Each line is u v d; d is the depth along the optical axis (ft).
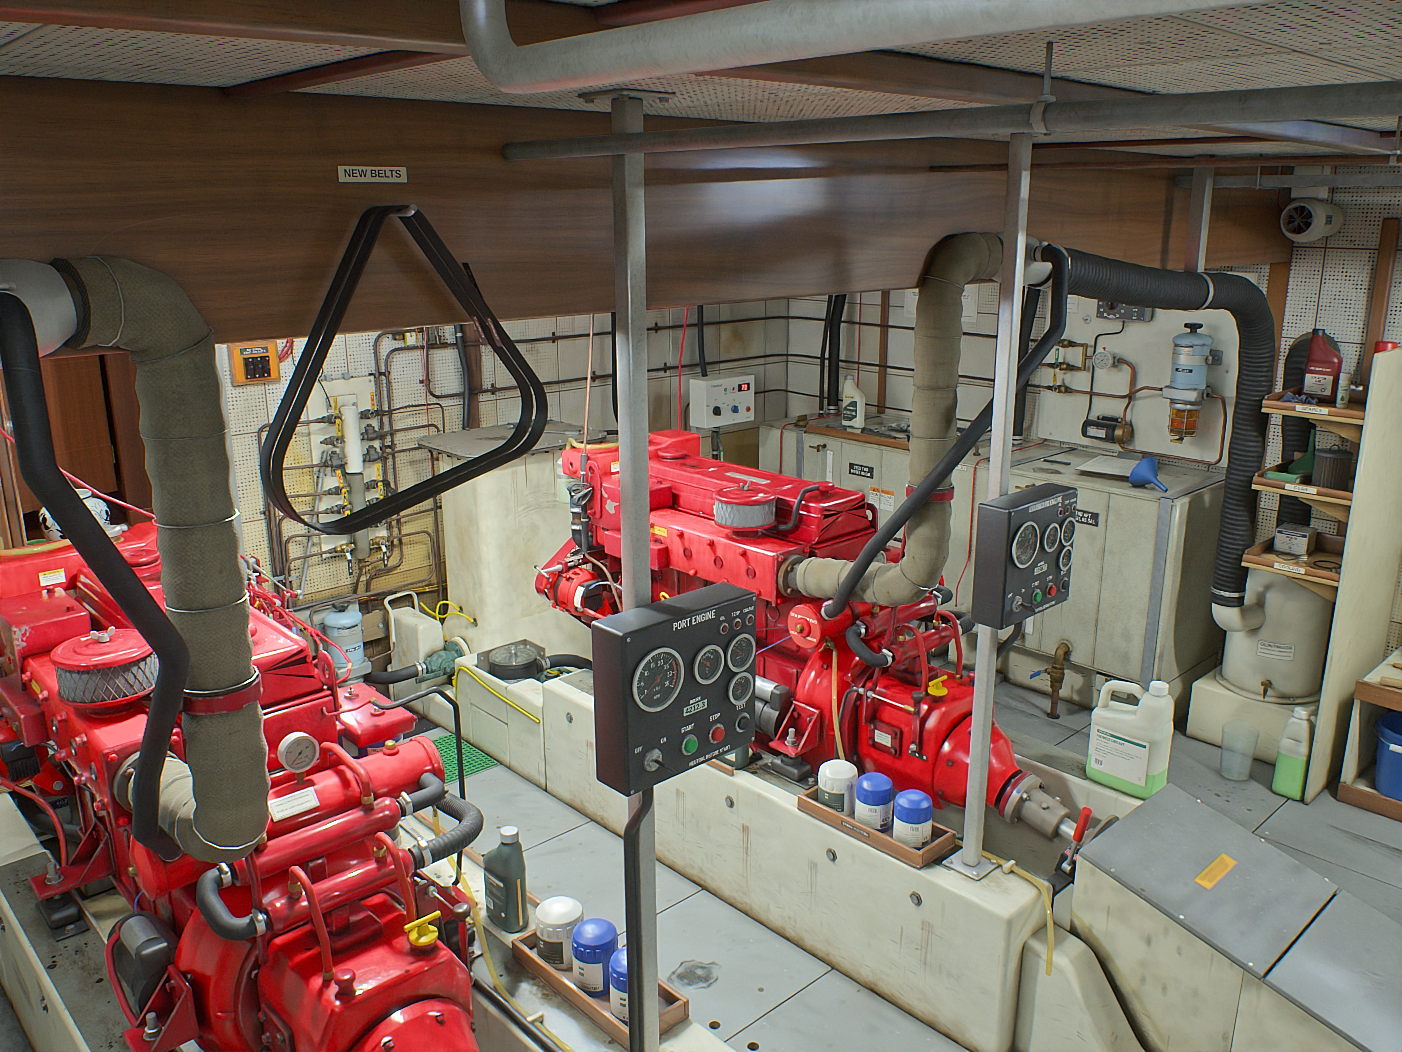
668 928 9.577
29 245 4.086
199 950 6.193
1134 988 7.777
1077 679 13.786
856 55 3.417
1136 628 12.724
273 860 5.922
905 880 8.309
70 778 8.292
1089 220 9.214
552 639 13.743
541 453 13.229
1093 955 7.869
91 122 4.145
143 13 2.072
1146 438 13.903
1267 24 2.958
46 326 3.874
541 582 11.611
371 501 13.301
